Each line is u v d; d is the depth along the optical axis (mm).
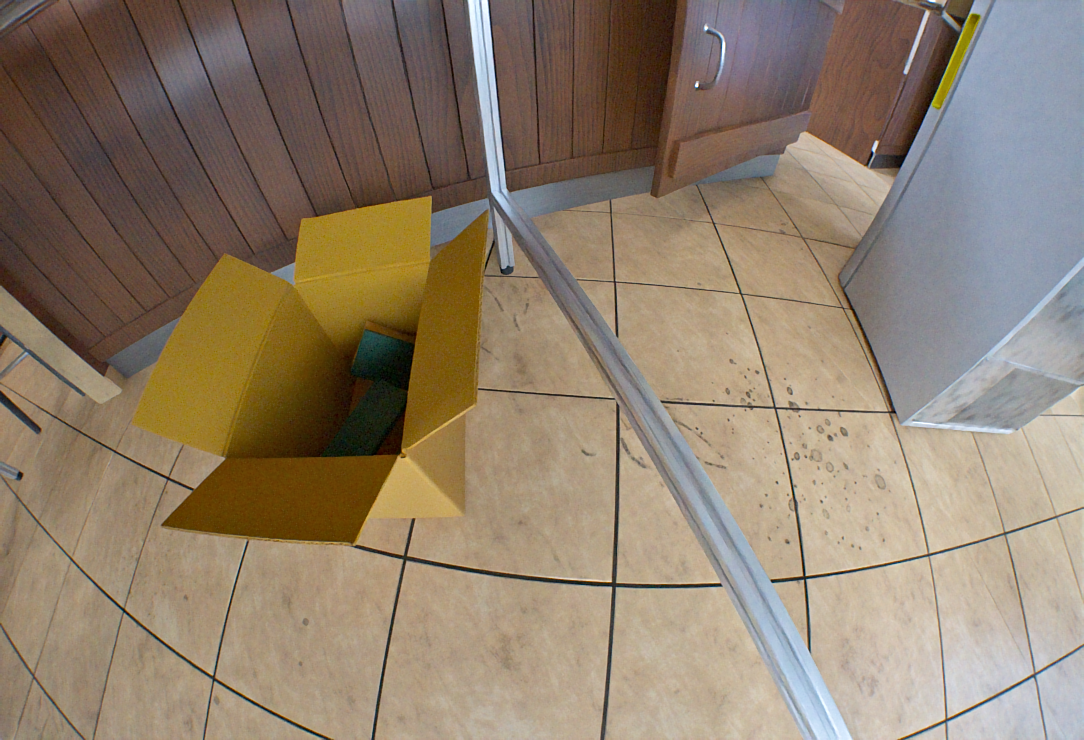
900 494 471
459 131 694
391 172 702
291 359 449
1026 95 187
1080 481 367
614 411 608
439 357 322
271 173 575
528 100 694
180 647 339
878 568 406
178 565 424
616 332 712
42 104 204
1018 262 268
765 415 588
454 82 606
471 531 497
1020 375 339
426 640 404
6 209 246
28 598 286
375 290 493
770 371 643
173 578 408
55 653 246
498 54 590
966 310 382
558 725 337
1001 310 307
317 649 382
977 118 288
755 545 461
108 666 275
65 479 484
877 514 458
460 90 623
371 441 454
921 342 494
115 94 287
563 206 970
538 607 433
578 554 475
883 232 601
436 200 794
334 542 204
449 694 361
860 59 1085
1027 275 254
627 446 569
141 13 227
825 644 357
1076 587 244
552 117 746
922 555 401
